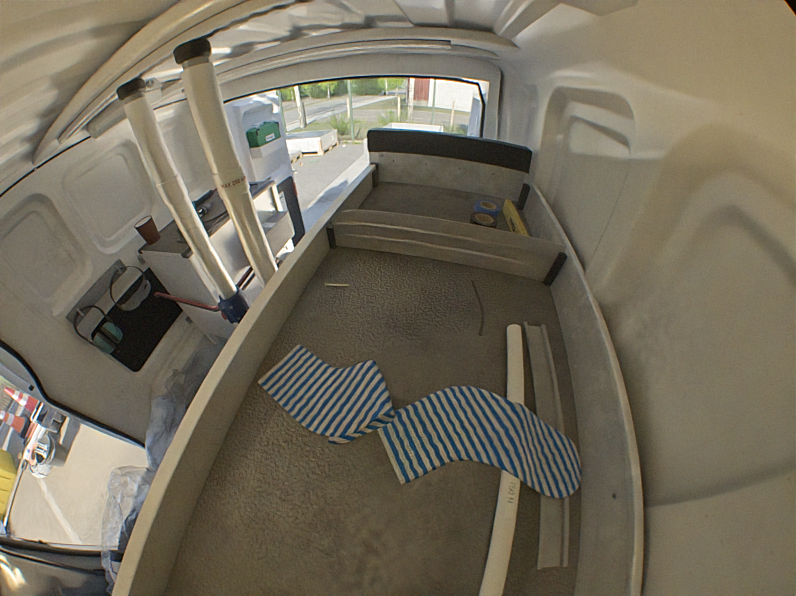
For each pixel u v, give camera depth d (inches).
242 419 9.83
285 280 12.73
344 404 9.98
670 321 5.92
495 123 25.13
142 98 7.40
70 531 29.69
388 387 10.89
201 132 8.42
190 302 33.14
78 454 47.58
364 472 8.59
